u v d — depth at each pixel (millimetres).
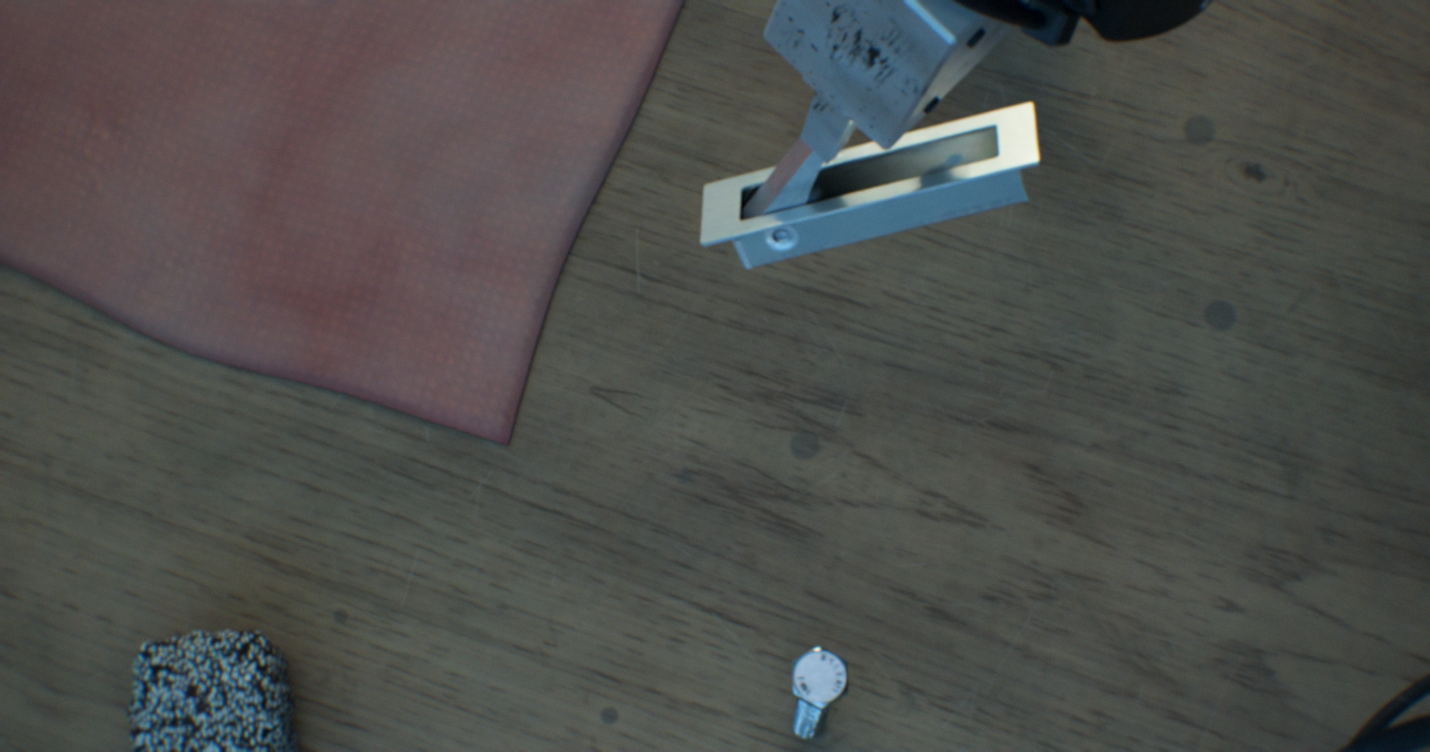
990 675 906
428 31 982
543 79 975
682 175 964
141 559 919
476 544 920
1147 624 911
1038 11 559
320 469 929
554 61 977
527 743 898
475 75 976
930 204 766
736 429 933
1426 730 357
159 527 922
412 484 927
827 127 718
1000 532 922
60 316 947
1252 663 907
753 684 905
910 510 924
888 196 759
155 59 978
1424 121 971
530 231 956
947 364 941
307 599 914
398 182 962
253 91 974
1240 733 899
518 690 904
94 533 922
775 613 913
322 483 927
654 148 967
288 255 953
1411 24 983
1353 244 955
